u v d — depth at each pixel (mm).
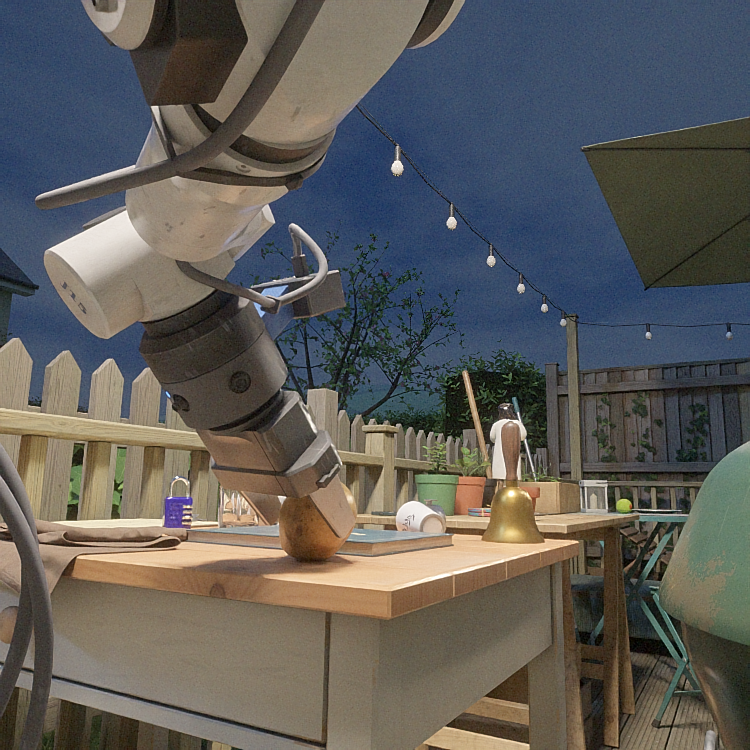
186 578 494
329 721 435
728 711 440
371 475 2081
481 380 5619
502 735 1773
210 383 437
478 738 1472
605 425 4981
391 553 630
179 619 522
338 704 434
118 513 2371
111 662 551
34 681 266
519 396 5408
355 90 234
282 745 455
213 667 496
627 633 2310
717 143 2470
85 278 380
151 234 345
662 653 3258
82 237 395
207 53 199
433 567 528
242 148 251
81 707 1103
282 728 457
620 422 4928
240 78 215
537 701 823
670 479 4699
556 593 839
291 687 459
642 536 4174
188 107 247
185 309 427
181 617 521
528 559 674
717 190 2826
